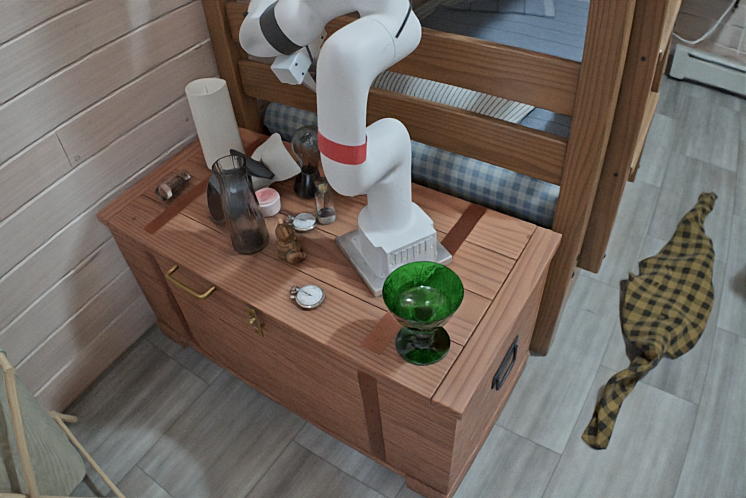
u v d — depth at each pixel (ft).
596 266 4.092
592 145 3.153
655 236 5.689
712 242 5.234
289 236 3.391
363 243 3.309
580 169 3.312
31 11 3.147
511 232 3.566
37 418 2.996
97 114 3.950
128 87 4.113
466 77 3.458
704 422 3.997
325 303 3.237
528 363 4.663
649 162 6.710
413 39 2.379
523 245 3.468
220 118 4.041
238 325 3.756
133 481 4.041
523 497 3.768
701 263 4.955
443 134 3.881
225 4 4.286
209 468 4.127
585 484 3.776
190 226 3.866
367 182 2.677
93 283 4.464
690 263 5.005
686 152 6.837
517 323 3.394
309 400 3.907
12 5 3.008
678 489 3.614
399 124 2.854
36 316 4.022
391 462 3.795
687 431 3.965
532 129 3.474
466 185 4.331
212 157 4.260
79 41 3.570
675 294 4.853
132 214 4.034
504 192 4.152
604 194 3.649
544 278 3.782
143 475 4.083
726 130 7.211
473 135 3.730
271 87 4.625
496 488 3.848
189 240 3.752
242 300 3.311
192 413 4.523
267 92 4.699
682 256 5.227
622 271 5.355
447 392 2.725
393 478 3.989
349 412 3.596
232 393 4.661
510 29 6.112
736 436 3.845
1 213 3.486
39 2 3.171
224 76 4.794
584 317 4.973
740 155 6.726
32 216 3.732
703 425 3.978
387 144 2.753
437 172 4.430
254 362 4.079
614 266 5.417
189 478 4.062
